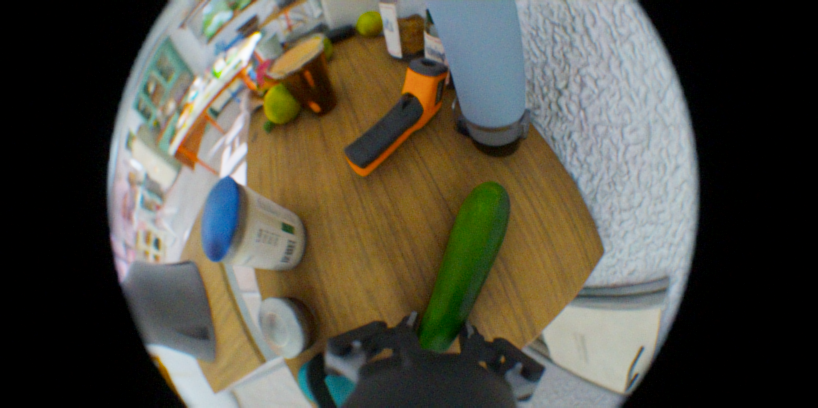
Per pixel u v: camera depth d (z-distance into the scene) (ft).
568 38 0.352
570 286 0.503
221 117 6.294
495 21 0.295
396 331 0.393
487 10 0.275
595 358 0.421
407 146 0.798
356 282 0.627
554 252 0.568
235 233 0.346
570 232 0.581
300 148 0.875
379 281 0.622
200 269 0.672
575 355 0.670
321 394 0.329
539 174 0.688
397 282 0.615
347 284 0.627
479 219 0.491
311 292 0.624
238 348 0.497
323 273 0.648
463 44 0.383
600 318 0.473
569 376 0.740
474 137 0.692
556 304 0.493
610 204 0.470
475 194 0.539
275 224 0.519
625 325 0.250
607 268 0.515
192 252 0.724
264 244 0.460
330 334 0.560
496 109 0.514
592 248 0.531
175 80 2.771
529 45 0.560
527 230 0.618
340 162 0.809
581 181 0.630
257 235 0.430
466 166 0.737
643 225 0.270
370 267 0.642
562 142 0.672
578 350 0.643
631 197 0.336
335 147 0.843
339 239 0.689
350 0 1.083
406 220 0.689
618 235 0.434
